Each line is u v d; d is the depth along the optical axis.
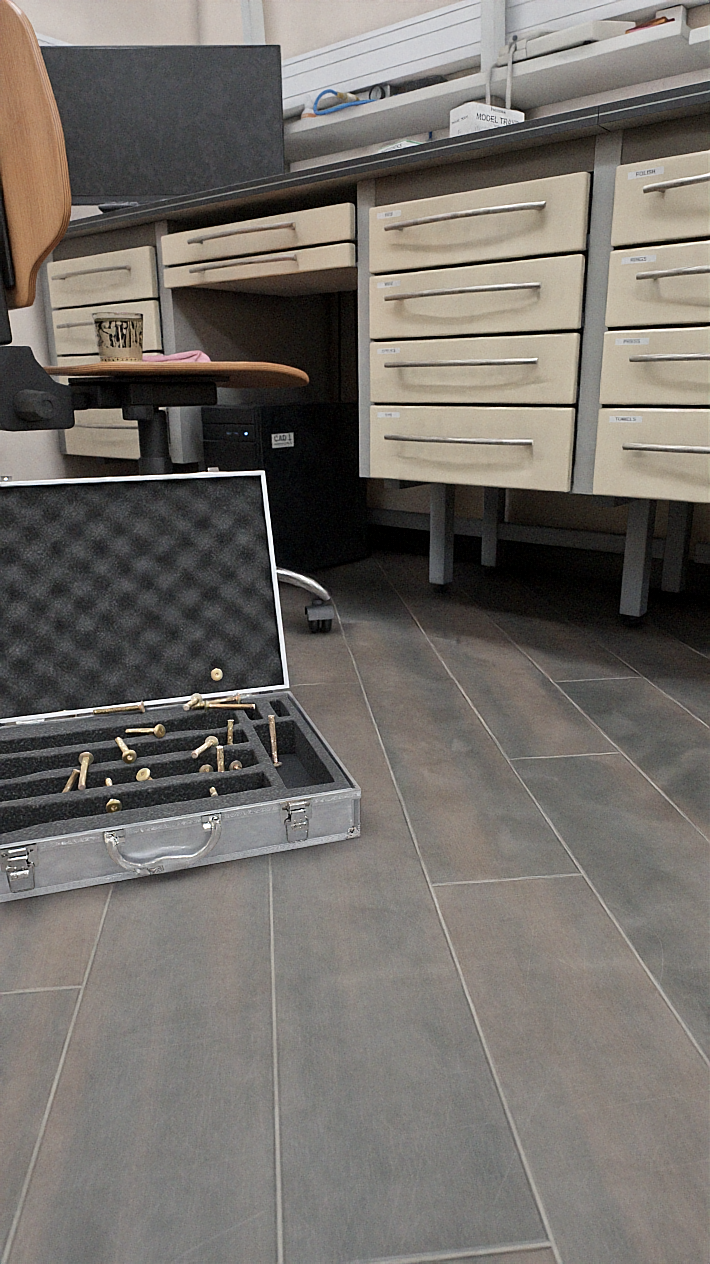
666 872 0.800
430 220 1.322
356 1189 0.489
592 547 1.850
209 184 1.976
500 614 1.687
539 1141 0.519
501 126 1.235
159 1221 0.472
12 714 1.035
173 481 1.123
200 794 0.880
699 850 0.836
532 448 1.344
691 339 1.157
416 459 1.489
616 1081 0.563
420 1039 0.600
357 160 1.401
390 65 1.947
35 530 1.058
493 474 1.399
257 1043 0.598
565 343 1.270
